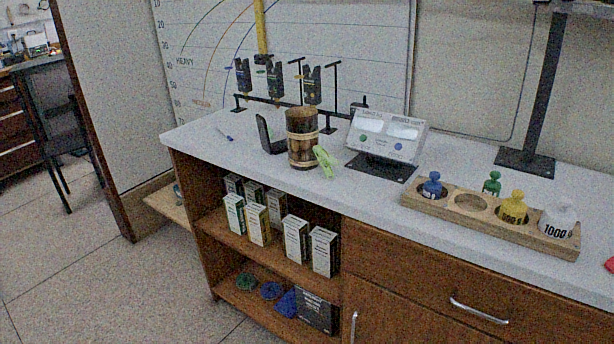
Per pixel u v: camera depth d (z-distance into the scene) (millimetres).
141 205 1763
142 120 1640
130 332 1292
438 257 575
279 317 1239
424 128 693
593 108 678
